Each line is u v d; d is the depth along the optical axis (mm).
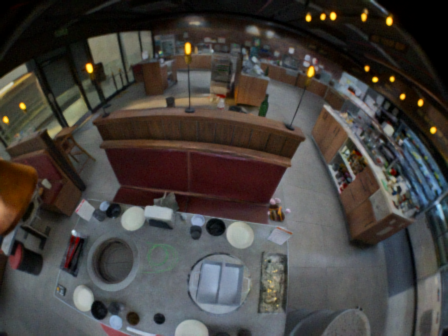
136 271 820
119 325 661
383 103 1945
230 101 3429
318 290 1356
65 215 1827
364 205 1331
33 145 1127
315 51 3306
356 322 505
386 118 2078
